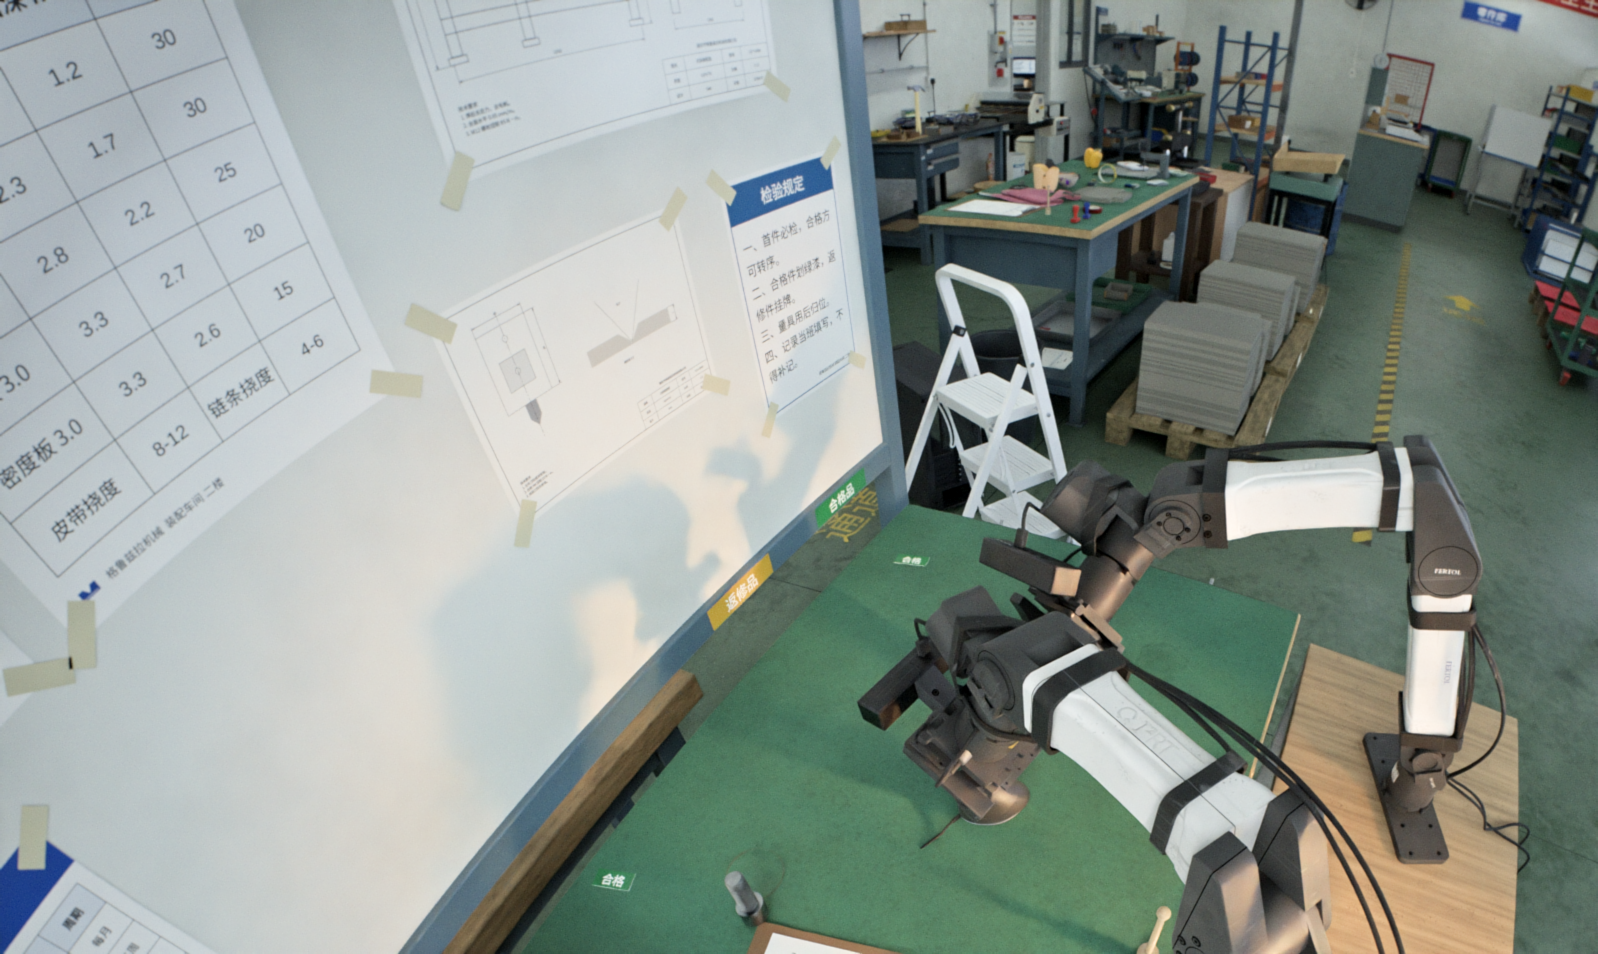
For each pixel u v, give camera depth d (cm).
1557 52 578.6
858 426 102.7
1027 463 198.7
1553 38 567.5
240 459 34.3
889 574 105.9
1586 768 188.0
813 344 85.8
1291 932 45.2
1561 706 201.8
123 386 25.3
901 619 100.2
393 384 42.6
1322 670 102.2
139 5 15.2
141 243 22.4
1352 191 549.3
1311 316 351.6
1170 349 244.3
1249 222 347.4
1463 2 584.8
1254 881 41.3
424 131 34.3
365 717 51.3
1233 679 93.8
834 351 90.2
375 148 32.1
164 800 36.4
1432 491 53.4
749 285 71.6
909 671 68.7
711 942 73.4
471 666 60.2
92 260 20.4
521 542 60.2
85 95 15.6
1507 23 580.2
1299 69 746.3
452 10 30.3
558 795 75.1
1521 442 304.7
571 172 46.6
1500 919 79.6
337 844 51.9
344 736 49.9
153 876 36.6
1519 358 378.5
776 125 62.5
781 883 77.3
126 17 15.1
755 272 71.3
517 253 46.5
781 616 220.8
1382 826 87.2
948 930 74.4
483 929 76.2
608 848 79.7
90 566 27.4
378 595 48.8
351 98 28.6
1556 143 573.4
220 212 25.6
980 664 53.8
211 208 25.0
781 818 82.0
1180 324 238.3
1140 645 97.1
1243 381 242.7
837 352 90.8
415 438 46.4
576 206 48.8
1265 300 287.1
